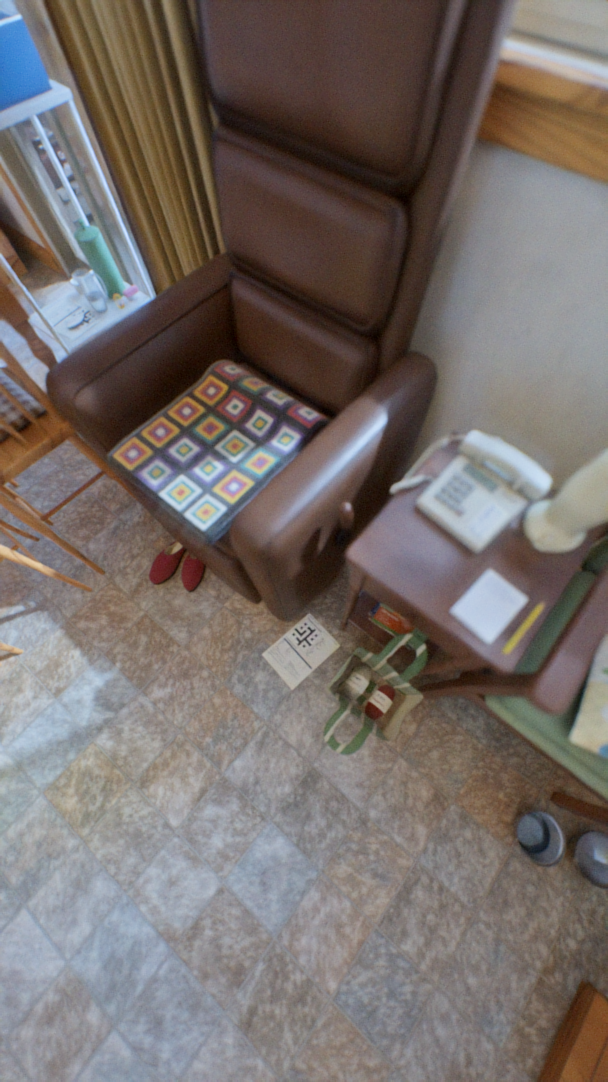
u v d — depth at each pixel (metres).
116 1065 0.783
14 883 0.897
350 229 0.512
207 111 0.685
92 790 0.967
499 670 0.480
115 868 0.907
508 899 0.881
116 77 0.741
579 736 0.534
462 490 0.529
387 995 0.821
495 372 0.745
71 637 1.113
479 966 0.838
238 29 0.438
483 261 0.615
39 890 0.891
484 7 0.354
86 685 1.063
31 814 0.948
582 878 0.895
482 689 0.643
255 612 1.139
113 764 0.989
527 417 0.773
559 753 0.607
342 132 0.442
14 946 0.854
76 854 0.917
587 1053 0.709
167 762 0.990
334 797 0.959
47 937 0.860
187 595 1.160
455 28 0.357
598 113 0.417
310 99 0.439
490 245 0.592
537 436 0.791
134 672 1.075
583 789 0.963
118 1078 0.776
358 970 0.836
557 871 0.901
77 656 1.093
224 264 0.764
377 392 0.635
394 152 0.434
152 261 1.097
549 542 0.513
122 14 0.618
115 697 1.051
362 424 0.611
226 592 1.163
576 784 0.967
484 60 0.379
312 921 0.868
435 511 0.537
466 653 0.561
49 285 1.704
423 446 1.042
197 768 0.985
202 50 0.494
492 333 0.692
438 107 0.404
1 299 0.668
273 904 0.880
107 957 0.846
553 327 0.621
